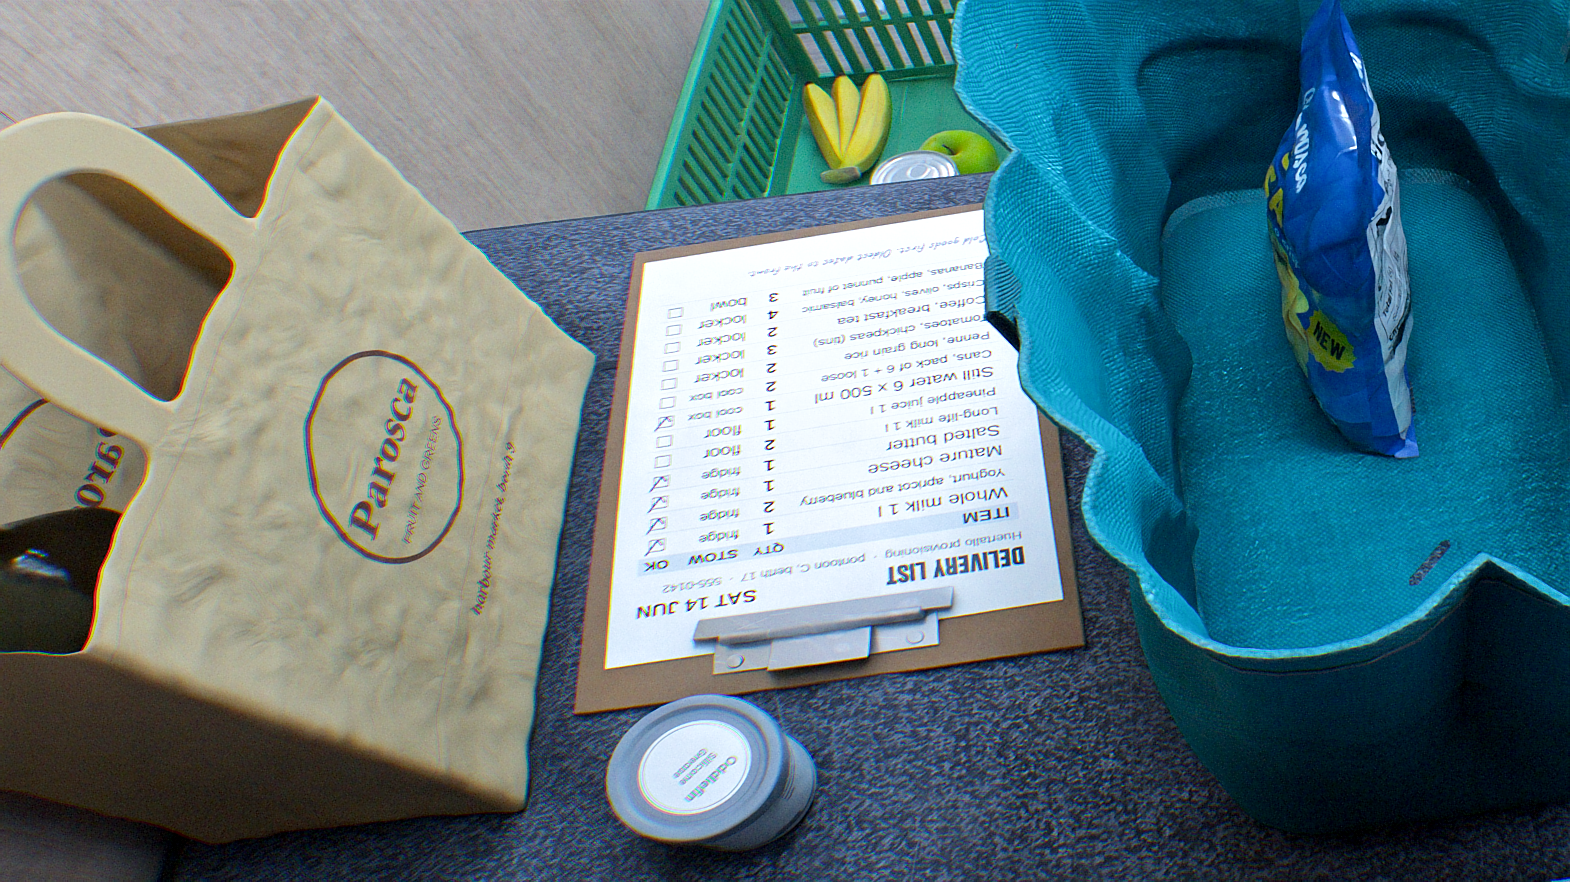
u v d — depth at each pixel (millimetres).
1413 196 811
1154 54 691
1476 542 654
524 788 583
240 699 439
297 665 476
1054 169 495
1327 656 307
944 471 692
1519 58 638
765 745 545
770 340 754
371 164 591
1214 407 714
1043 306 433
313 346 532
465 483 615
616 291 788
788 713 606
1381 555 651
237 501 469
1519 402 709
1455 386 717
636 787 533
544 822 580
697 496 685
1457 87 732
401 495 565
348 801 558
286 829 570
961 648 624
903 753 589
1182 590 595
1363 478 681
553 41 1109
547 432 697
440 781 535
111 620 398
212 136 565
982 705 605
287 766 511
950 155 1379
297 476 505
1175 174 775
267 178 592
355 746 489
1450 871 554
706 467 697
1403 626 313
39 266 552
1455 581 323
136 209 597
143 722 449
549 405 707
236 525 466
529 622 633
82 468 551
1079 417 388
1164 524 533
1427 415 706
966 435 707
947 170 1295
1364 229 517
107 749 467
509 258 808
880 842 564
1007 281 410
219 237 491
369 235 586
